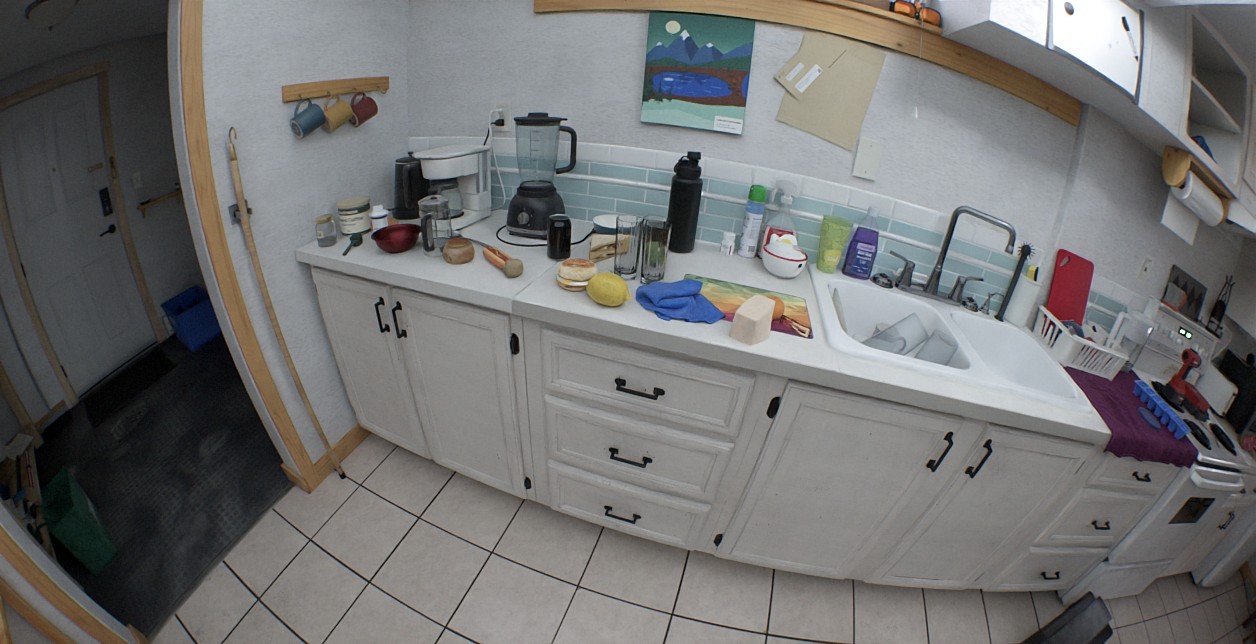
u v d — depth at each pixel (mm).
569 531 1394
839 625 1061
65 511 617
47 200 846
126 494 969
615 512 1252
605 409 1068
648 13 1084
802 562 1125
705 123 1188
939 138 974
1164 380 791
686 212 1190
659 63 1137
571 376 1035
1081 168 756
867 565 1072
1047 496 734
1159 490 542
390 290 1125
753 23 995
